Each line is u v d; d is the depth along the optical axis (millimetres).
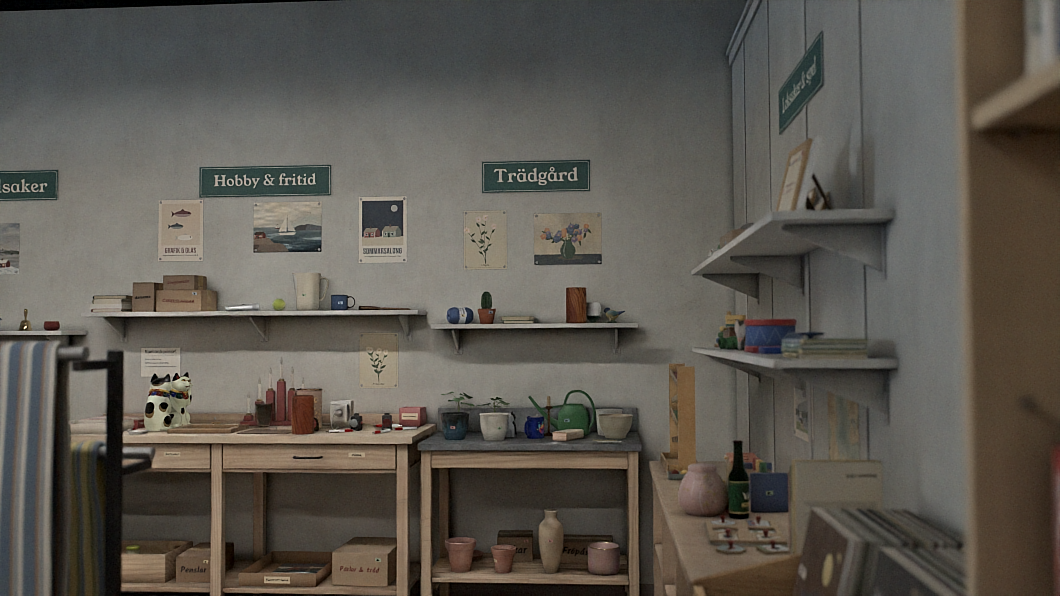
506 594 4779
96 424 4418
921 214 1933
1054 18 775
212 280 4958
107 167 5025
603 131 4834
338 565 4349
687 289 4771
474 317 4847
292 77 4968
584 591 4750
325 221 4925
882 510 1941
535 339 4819
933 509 1877
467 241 4863
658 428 4755
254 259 4945
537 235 4837
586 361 4795
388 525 4838
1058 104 724
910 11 1992
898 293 2090
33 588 1829
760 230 2344
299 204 4937
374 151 4920
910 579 1435
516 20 4890
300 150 4950
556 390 4801
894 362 2092
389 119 4920
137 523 4938
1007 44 822
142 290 4777
